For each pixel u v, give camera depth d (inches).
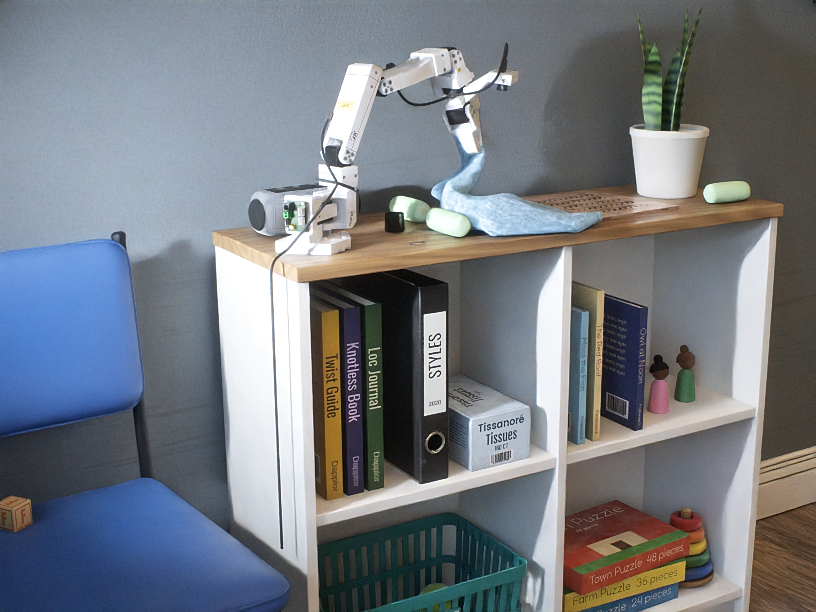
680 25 87.18
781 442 102.84
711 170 91.80
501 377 77.91
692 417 80.31
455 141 73.61
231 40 70.15
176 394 73.21
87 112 66.78
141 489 65.32
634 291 88.93
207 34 69.33
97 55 66.38
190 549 58.06
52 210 66.97
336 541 78.69
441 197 73.95
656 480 92.35
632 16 84.76
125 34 66.92
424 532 83.79
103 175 68.02
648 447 92.66
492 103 80.33
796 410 102.95
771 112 93.77
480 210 68.72
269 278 65.00
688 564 85.45
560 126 83.60
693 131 79.16
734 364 83.37
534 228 68.57
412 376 68.92
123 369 64.93
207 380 74.07
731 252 82.18
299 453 64.69
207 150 70.87
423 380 68.32
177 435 73.83
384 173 77.29
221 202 72.03
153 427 72.90
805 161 96.92
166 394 72.88
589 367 75.46
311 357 66.87
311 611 66.77
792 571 93.69
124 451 72.27
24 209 66.16
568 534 83.80
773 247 79.36
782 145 95.17
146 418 67.55
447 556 83.32
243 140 71.89
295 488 65.84
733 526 85.58
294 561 67.43
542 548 76.43
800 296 100.07
